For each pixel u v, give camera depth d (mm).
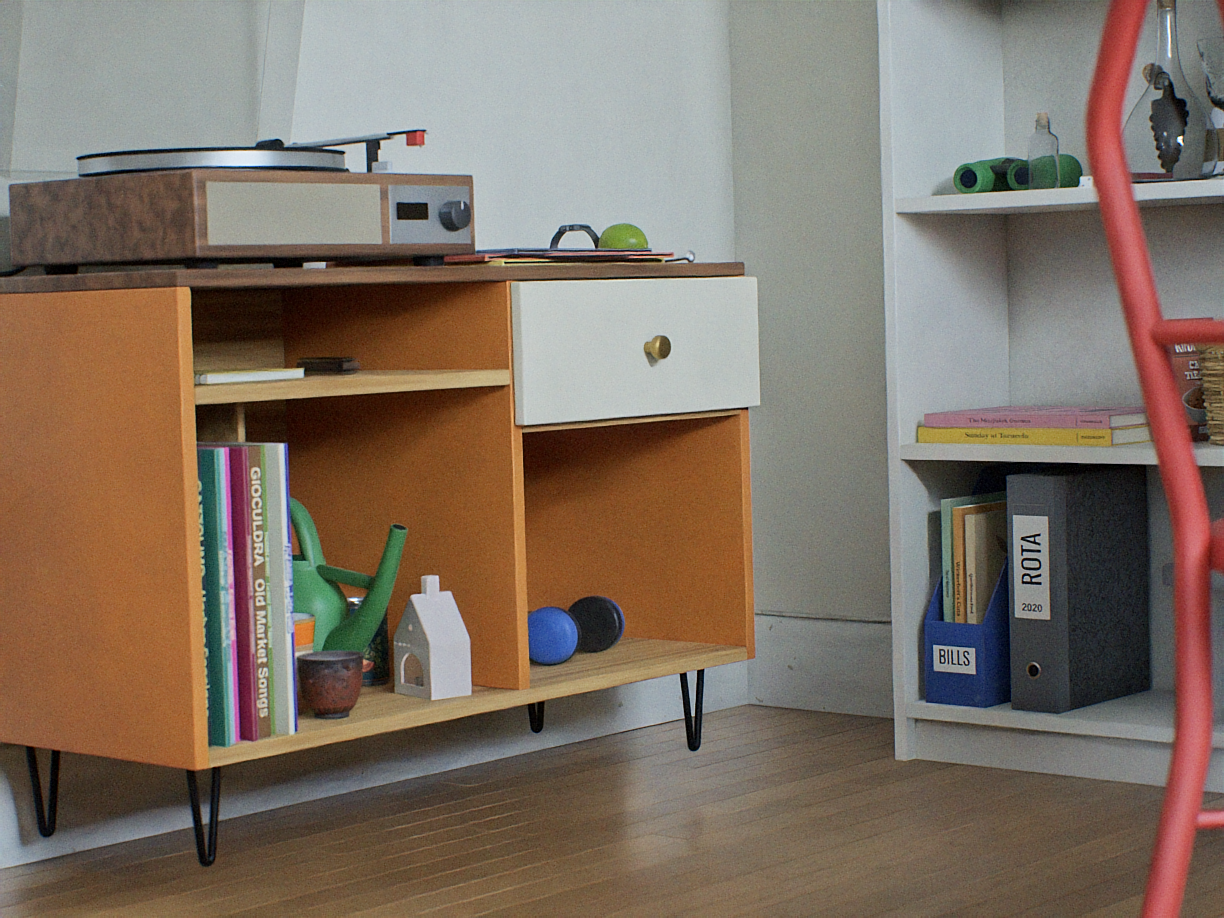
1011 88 3690
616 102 3835
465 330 3117
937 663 3522
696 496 3464
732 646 3431
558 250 3229
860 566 3934
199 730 2727
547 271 3120
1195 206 3514
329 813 3303
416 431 3182
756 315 3395
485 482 3112
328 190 2852
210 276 2727
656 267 3272
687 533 3479
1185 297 3533
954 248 3614
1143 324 1903
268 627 2820
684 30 3950
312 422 3303
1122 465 3565
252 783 3313
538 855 3016
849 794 3328
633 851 3022
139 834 3178
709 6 3994
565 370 3117
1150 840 2998
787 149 3973
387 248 2924
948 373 3608
